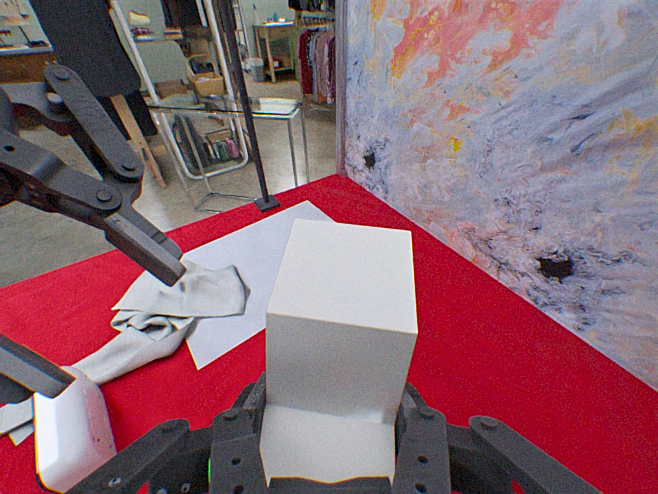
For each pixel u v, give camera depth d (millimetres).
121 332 499
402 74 563
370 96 665
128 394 420
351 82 703
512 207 478
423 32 491
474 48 431
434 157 576
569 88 355
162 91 2040
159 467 77
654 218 336
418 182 642
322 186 853
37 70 3490
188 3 2142
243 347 471
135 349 455
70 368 371
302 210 761
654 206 332
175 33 2064
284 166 2685
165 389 424
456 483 86
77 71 1809
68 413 323
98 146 120
